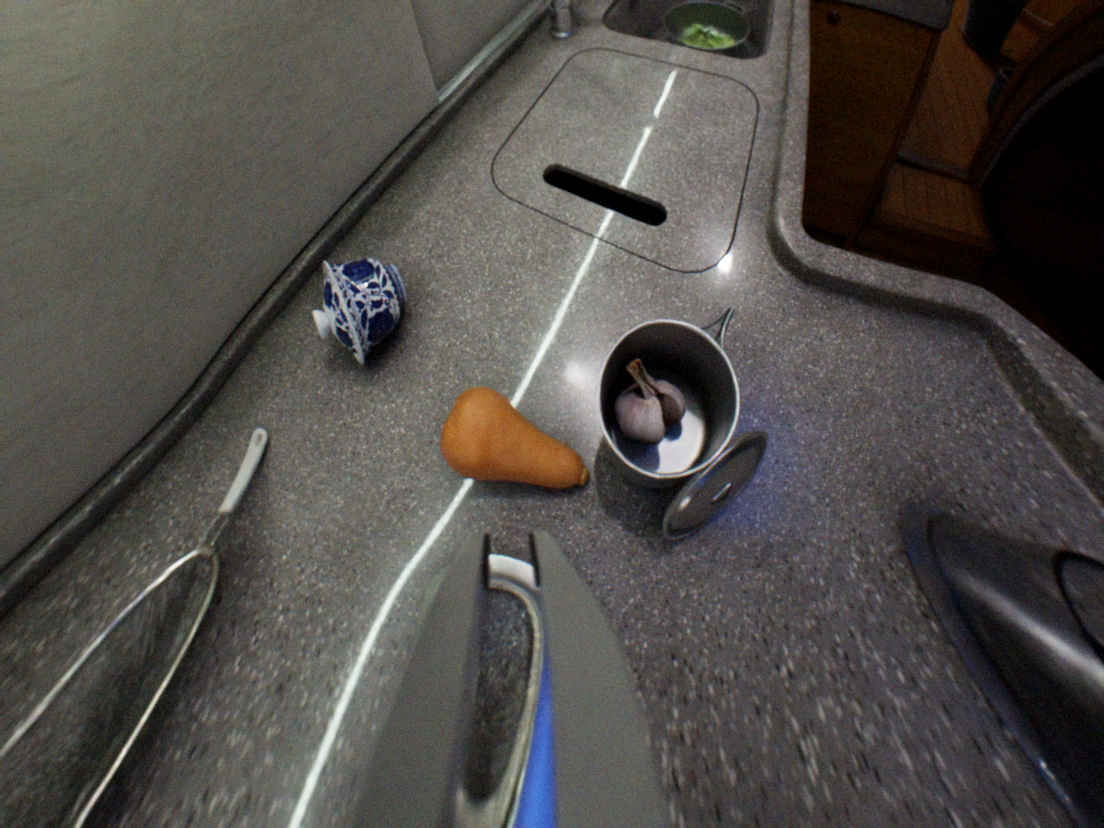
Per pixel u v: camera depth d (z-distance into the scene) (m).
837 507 0.200
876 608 0.170
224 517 0.228
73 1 0.187
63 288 0.205
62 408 0.218
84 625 0.212
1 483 0.212
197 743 0.177
